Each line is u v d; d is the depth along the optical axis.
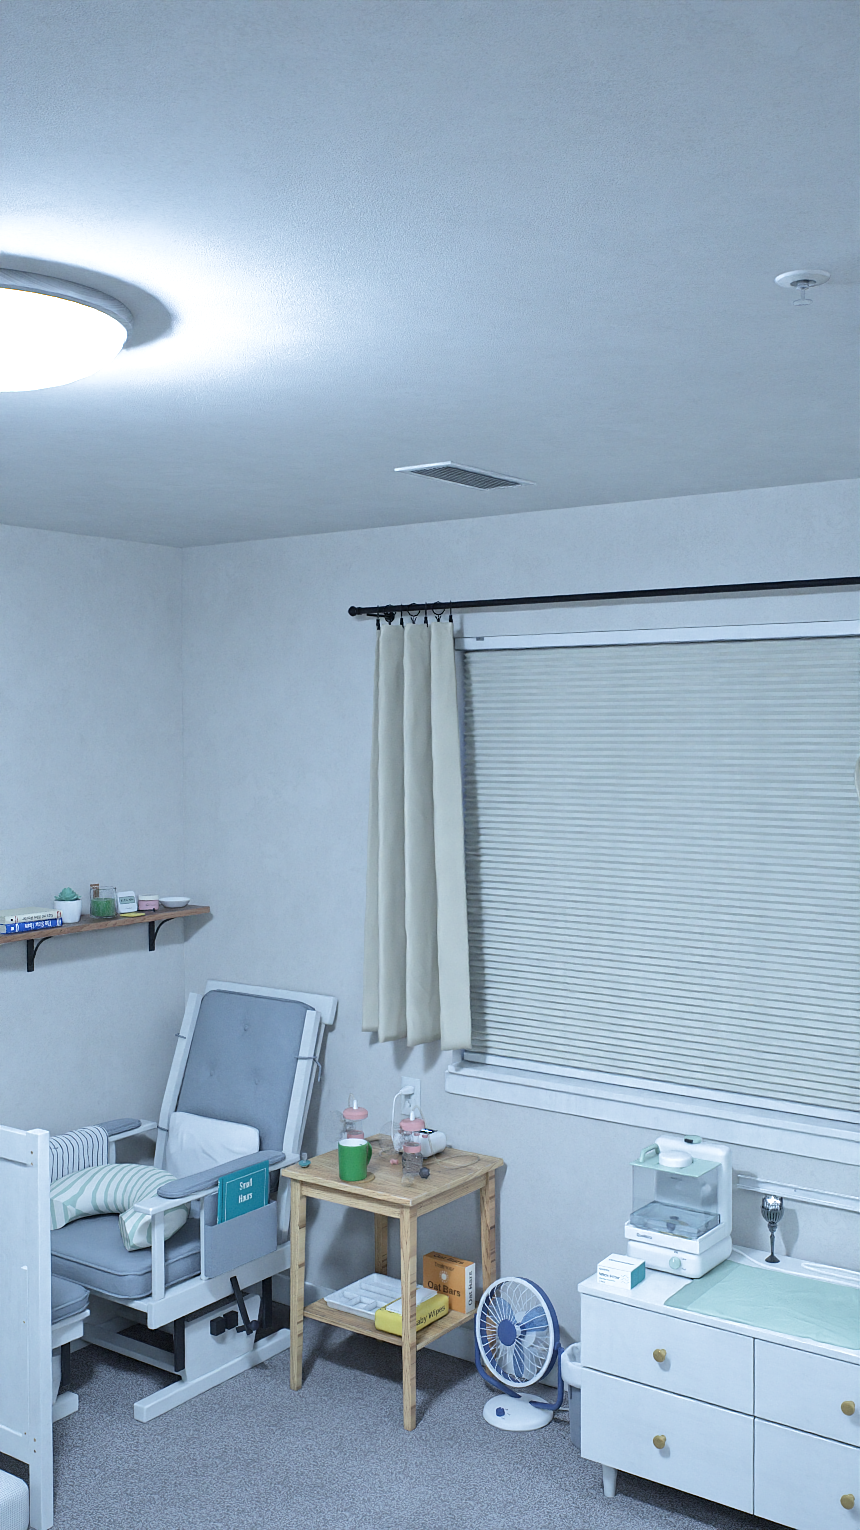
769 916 3.731
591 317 2.122
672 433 2.974
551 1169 4.079
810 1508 3.146
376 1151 4.213
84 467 3.348
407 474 3.454
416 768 4.147
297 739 4.594
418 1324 3.926
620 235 1.766
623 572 3.904
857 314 2.111
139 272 1.905
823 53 1.287
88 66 1.309
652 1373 3.363
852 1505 3.063
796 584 3.513
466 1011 4.108
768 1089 3.748
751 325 2.168
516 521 4.098
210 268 1.889
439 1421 3.882
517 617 4.103
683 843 3.863
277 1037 4.465
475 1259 4.238
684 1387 3.316
